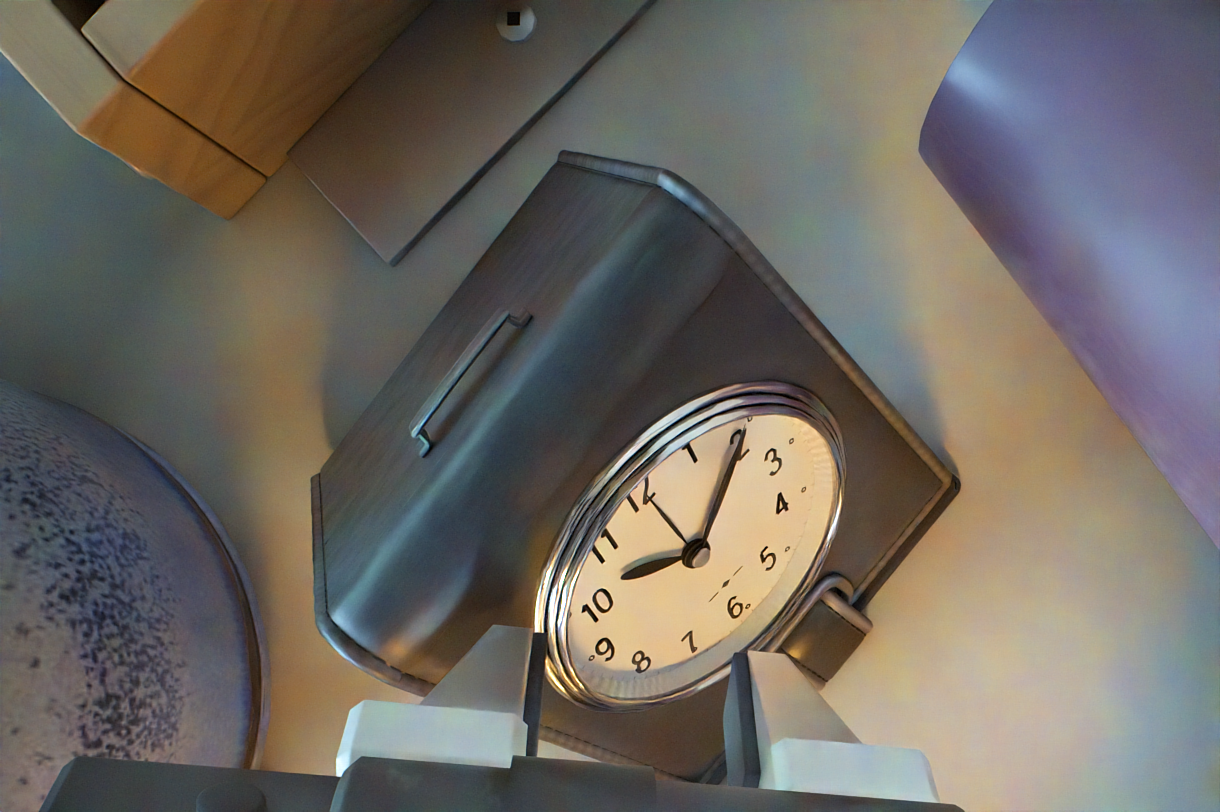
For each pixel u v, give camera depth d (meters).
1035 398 0.272
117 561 0.232
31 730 0.215
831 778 0.158
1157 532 0.273
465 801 0.118
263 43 0.246
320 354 0.281
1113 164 0.201
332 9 0.252
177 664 0.243
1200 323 0.203
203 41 0.235
